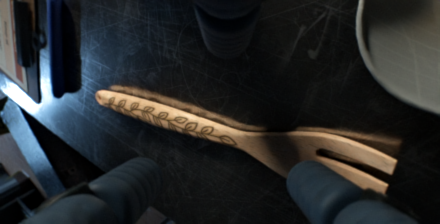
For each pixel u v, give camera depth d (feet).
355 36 0.611
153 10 0.869
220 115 0.881
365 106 0.653
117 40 0.998
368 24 0.540
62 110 1.380
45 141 6.394
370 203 0.193
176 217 1.193
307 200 0.265
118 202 0.233
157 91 0.983
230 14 0.187
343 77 0.657
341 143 0.688
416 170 0.640
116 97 1.040
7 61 1.512
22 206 10.116
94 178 6.917
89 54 1.109
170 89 0.949
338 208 0.230
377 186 0.658
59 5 1.069
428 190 0.640
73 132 1.396
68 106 1.334
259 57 0.748
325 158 0.739
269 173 0.864
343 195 0.230
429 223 0.664
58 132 1.488
